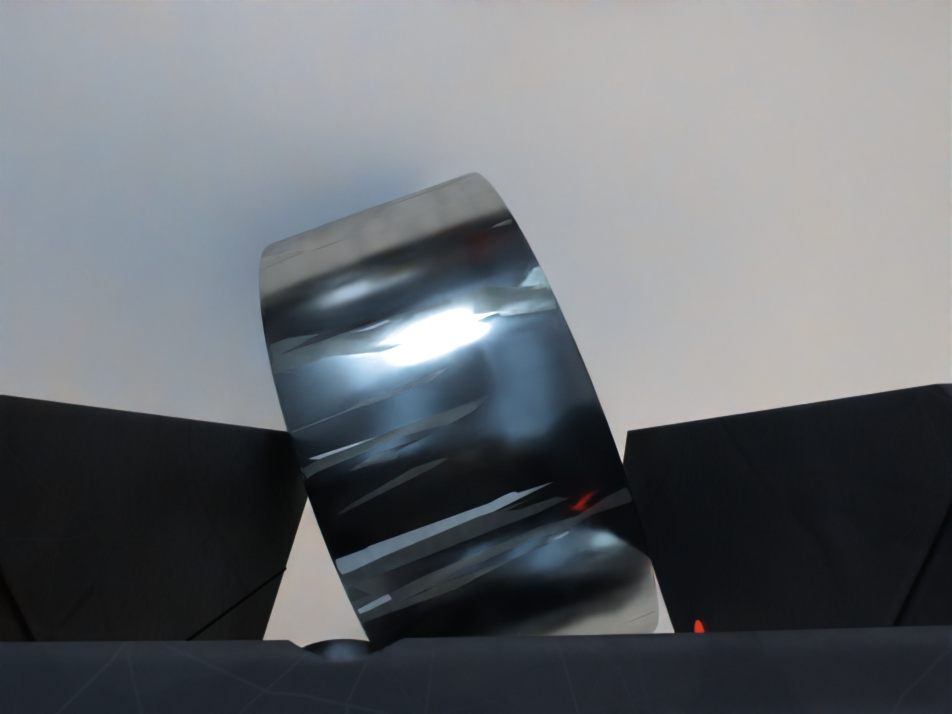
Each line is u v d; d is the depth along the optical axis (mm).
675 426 101
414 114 224
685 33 231
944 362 241
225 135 219
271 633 223
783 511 66
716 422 84
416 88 224
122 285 218
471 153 226
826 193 236
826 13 235
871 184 238
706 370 234
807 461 61
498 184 227
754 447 73
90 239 216
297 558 224
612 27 229
